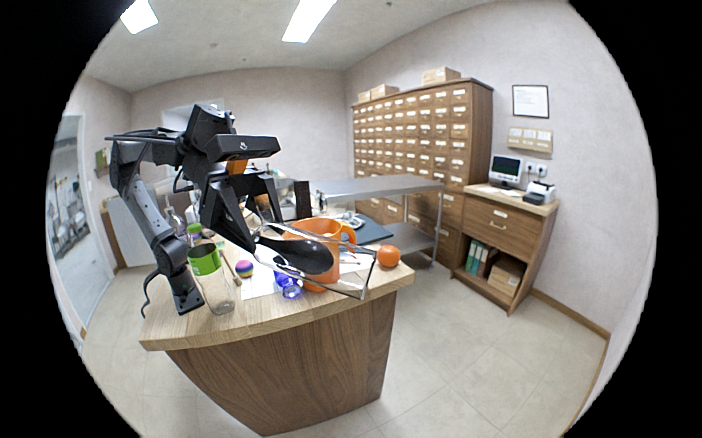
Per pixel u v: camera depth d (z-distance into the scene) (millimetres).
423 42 1863
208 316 370
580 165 900
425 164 1928
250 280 504
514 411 564
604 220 765
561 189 1084
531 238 1057
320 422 706
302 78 3345
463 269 1722
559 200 1113
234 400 445
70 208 1954
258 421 527
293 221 897
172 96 2417
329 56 2855
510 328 1132
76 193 2605
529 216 1055
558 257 1155
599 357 495
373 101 2439
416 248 1696
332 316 494
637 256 435
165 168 2749
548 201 1035
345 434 652
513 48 1054
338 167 4228
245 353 414
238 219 253
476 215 1443
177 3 684
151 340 268
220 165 288
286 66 3115
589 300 854
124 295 1312
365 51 2689
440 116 1623
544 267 1276
